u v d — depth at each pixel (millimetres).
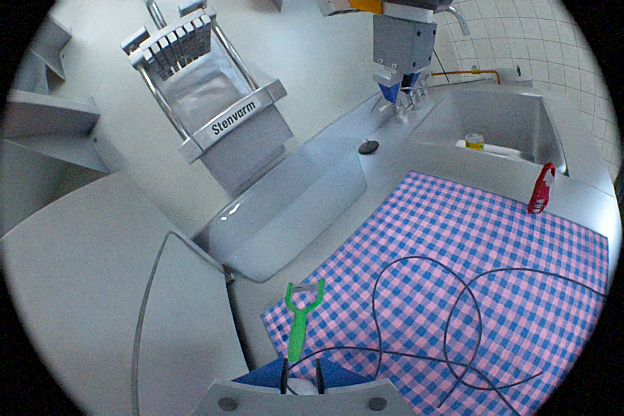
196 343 129
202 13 131
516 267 95
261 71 347
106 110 190
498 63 550
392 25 112
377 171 370
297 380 116
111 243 113
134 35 107
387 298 173
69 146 111
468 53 710
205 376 95
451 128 549
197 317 168
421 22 97
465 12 468
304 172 448
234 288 309
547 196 82
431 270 168
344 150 489
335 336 165
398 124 488
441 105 471
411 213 246
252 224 416
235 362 148
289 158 419
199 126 264
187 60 202
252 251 376
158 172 298
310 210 388
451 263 157
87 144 167
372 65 484
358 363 127
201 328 157
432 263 173
